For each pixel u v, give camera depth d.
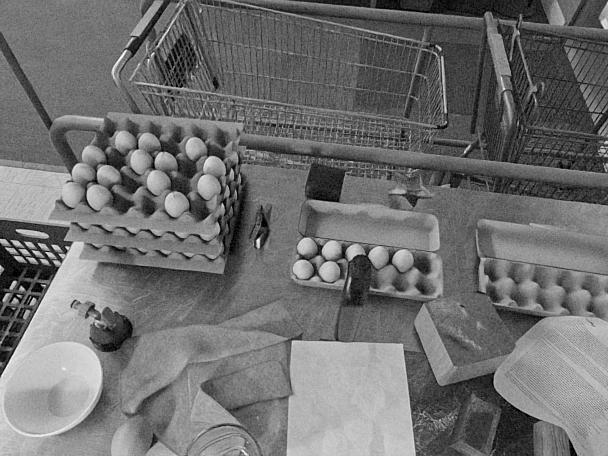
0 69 2.756
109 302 0.847
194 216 0.773
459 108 2.618
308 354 0.794
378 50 2.968
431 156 1.121
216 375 0.762
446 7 3.348
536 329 0.832
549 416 0.725
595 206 1.020
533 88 1.172
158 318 0.830
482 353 0.697
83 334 0.808
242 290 0.869
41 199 2.138
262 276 0.889
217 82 1.656
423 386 0.764
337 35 3.079
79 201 0.780
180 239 0.831
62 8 3.213
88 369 0.748
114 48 2.922
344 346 0.796
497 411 0.693
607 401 0.756
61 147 1.265
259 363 0.779
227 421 0.696
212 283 0.877
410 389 0.760
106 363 0.777
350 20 3.203
